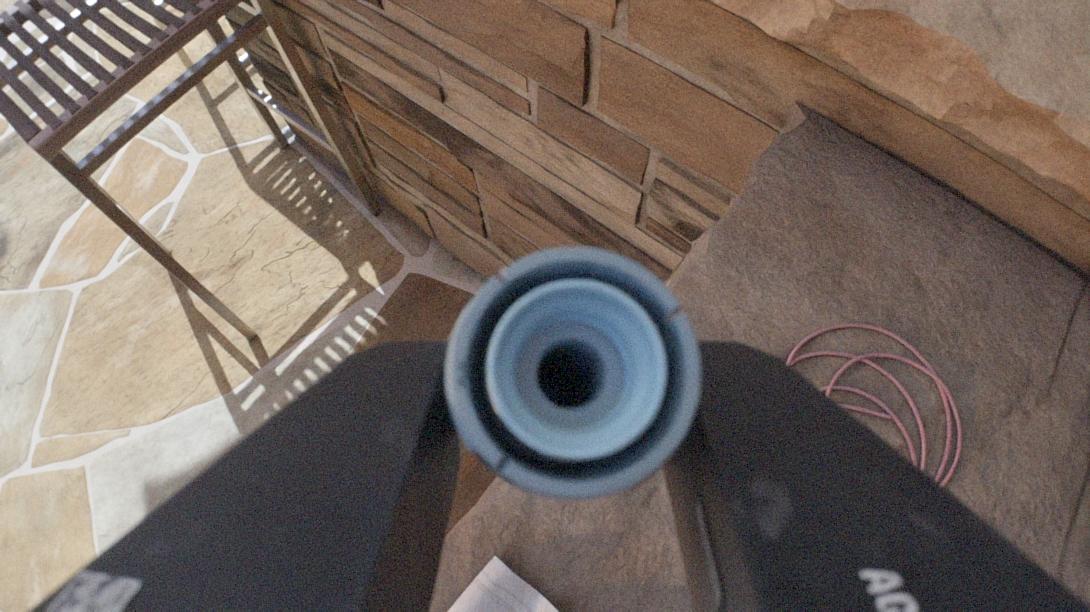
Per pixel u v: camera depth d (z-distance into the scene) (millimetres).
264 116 1576
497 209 1127
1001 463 369
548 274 75
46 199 1685
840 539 59
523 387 75
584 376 103
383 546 60
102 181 1701
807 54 464
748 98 529
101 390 1428
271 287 1525
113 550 59
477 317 68
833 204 454
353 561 58
